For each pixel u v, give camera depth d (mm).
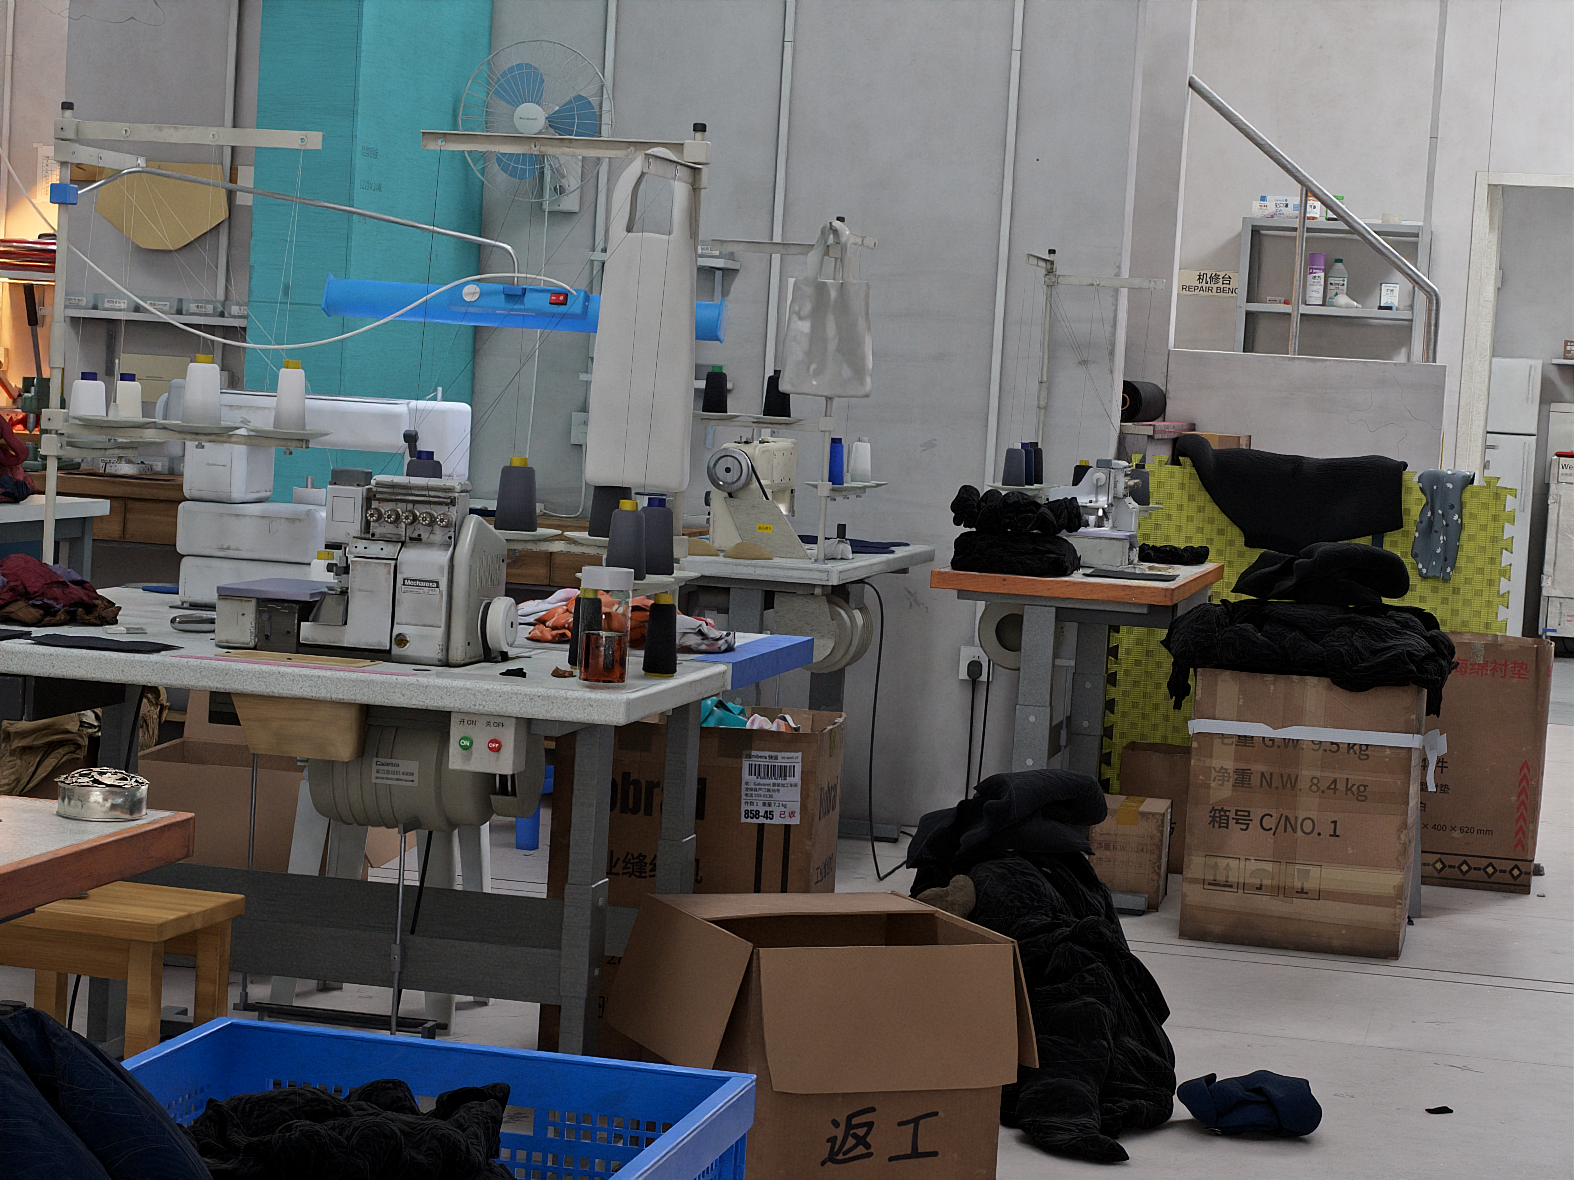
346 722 4460
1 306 12493
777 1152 4421
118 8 9162
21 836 2817
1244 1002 6495
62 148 5079
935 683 8693
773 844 5432
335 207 5081
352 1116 2919
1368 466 8506
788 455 7896
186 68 9127
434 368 8616
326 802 4778
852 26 8650
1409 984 6808
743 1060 4412
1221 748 7150
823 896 4834
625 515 4481
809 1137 4435
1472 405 12632
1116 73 8502
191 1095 3271
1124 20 8490
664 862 5081
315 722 4470
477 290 5039
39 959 4247
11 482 7200
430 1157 2862
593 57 8812
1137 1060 5384
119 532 8644
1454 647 7356
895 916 4879
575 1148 3278
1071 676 8611
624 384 4700
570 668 4605
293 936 4779
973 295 8616
